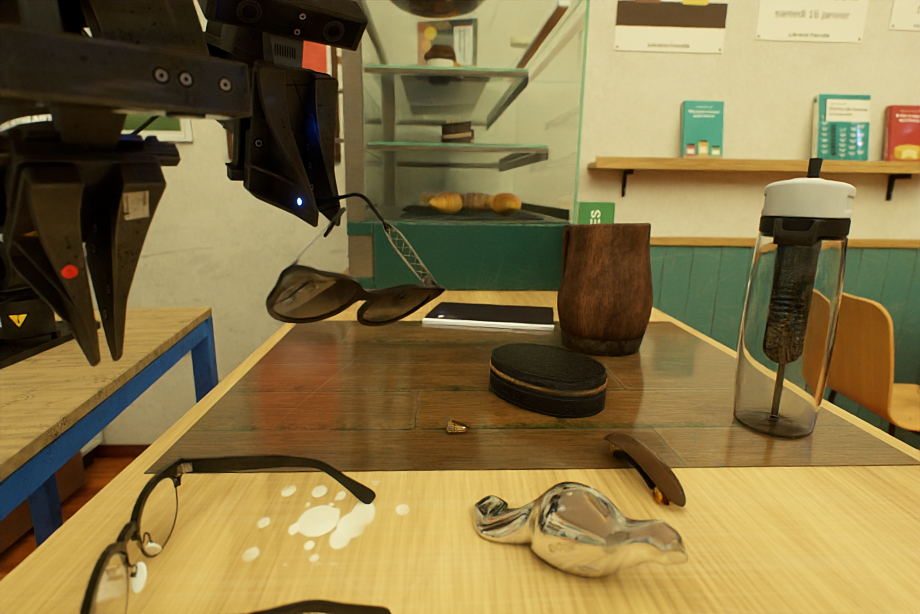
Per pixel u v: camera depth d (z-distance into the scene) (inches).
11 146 9.12
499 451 17.29
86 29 20.02
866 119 78.28
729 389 23.05
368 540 12.91
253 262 80.43
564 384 19.65
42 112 10.37
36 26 8.07
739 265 83.54
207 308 35.87
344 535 13.03
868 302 60.85
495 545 12.79
